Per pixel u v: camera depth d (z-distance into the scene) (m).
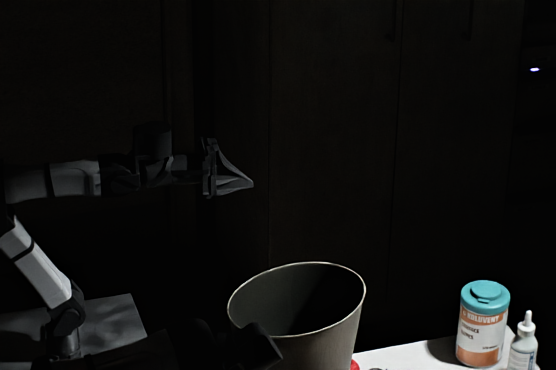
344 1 3.478
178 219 4.404
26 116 4.073
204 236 4.483
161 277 4.333
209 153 2.435
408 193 3.841
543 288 4.247
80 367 1.884
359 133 3.692
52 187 2.421
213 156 2.439
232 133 4.045
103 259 4.423
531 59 3.739
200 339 1.901
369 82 3.621
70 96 4.084
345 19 3.505
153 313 4.155
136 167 2.433
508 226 4.011
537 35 3.744
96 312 2.767
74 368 1.884
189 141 4.263
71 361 1.899
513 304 4.208
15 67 3.983
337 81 3.591
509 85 3.760
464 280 4.064
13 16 3.901
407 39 3.590
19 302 4.195
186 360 1.899
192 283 4.304
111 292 4.253
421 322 4.122
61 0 3.922
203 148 2.450
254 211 3.906
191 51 4.110
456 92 3.719
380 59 3.596
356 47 3.556
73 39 3.995
